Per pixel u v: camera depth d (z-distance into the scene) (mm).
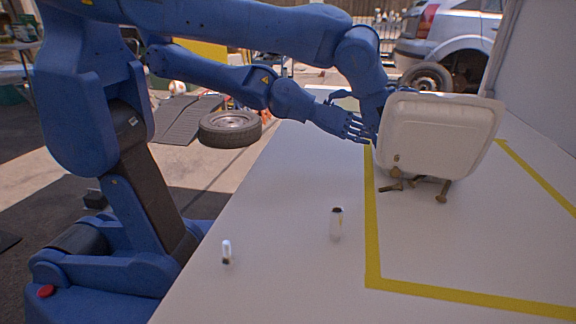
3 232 1609
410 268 468
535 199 639
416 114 529
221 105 3269
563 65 902
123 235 1022
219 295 420
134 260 815
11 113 3373
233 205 608
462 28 3191
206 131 2570
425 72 3303
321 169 745
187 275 451
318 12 514
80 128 627
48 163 2343
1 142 2680
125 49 685
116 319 804
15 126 3025
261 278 447
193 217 1773
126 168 723
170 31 440
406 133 561
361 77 550
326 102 774
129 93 741
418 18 3459
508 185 688
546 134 945
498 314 399
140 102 748
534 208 611
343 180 700
